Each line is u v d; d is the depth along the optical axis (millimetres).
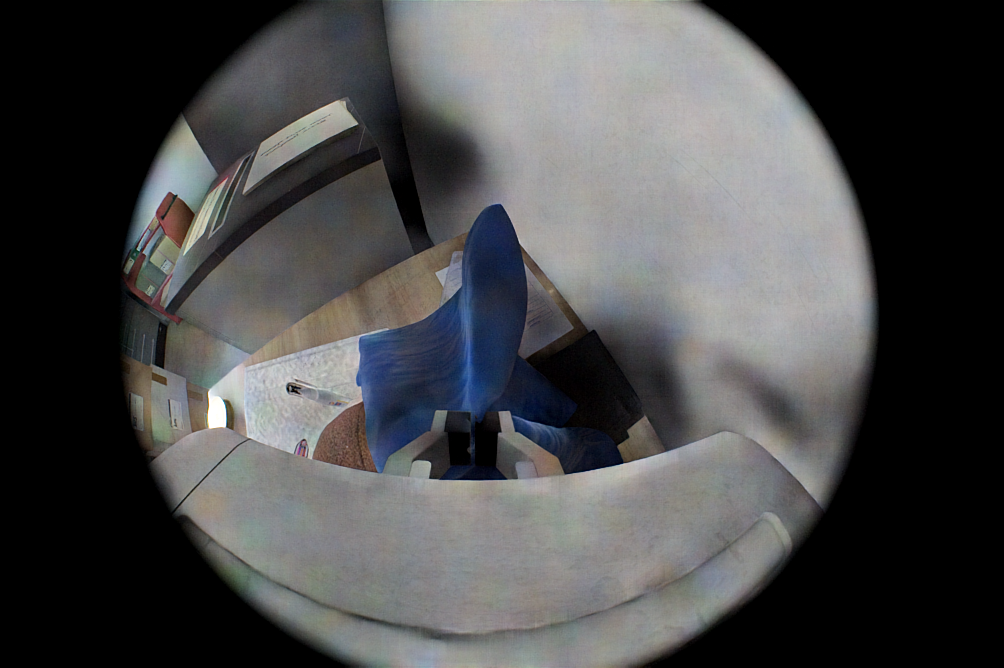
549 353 329
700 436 221
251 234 222
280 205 227
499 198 409
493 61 201
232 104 199
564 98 174
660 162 141
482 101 276
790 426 98
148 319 681
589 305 340
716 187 112
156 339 774
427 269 374
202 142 201
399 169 783
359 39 287
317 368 299
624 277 251
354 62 348
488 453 87
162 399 382
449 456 86
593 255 280
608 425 288
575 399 301
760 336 123
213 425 218
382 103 521
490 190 421
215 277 213
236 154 329
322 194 263
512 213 399
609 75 120
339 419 160
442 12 172
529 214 356
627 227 212
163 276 620
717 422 190
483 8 133
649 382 287
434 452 76
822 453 57
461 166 469
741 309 134
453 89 311
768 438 124
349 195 294
